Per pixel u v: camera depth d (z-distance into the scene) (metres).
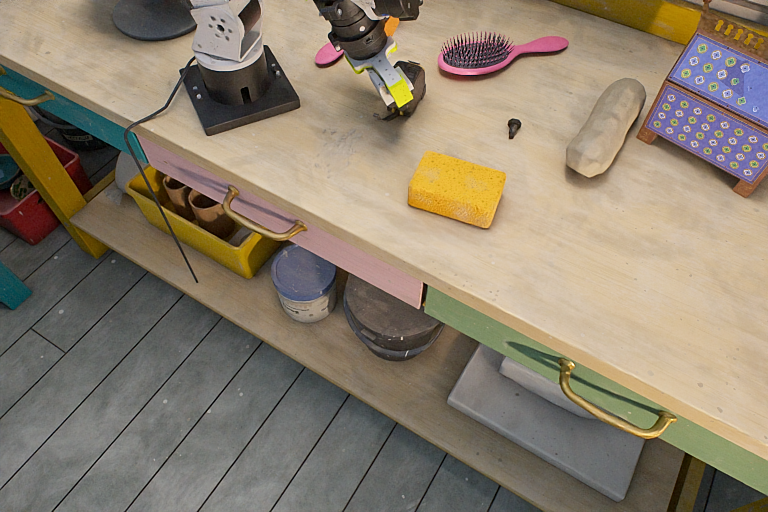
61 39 0.931
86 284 1.697
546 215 0.734
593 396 0.747
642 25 0.944
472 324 0.782
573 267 0.689
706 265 0.692
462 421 1.272
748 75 0.678
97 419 1.471
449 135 0.813
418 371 1.337
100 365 1.554
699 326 0.646
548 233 0.718
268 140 0.806
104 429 1.457
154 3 0.933
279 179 0.765
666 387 0.605
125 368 1.550
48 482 1.385
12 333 1.606
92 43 0.926
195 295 1.448
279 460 1.417
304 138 0.808
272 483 1.386
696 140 0.750
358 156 0.790
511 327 0.674
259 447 1.434
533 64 0.902
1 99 1.272
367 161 0.784
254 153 0.792
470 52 0.872
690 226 0.725
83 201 1.599
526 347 0.748
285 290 1.295
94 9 0.978
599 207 0.741
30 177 1.473
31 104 0.985
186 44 0.926
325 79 0.879
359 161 0.784
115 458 1.417
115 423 1.466
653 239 0.713
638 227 0.724
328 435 1.452
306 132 0.815
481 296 0.666
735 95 0.689
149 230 1.561
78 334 1.606
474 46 0.881
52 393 1.509
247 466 1.408
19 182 1.798
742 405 0.595
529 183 0.764
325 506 1.358
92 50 0.916
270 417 1.477
